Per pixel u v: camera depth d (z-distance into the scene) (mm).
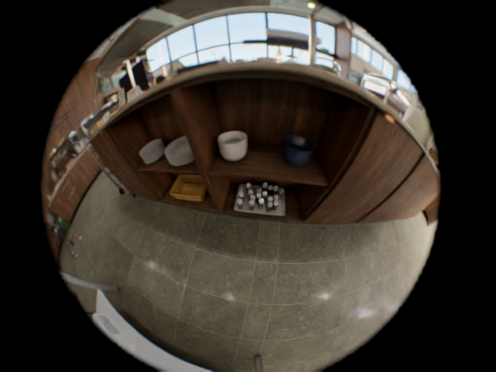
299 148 493
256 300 507
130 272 549
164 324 323
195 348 223
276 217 753
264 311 449
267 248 731
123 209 977
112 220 871
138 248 709
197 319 406
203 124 409
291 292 511
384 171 242
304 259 643
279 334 312
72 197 776
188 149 524
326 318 306
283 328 341
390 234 506
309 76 159
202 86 326
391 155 181
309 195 634
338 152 352
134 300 388
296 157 427
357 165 284
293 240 744
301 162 439
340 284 450
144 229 833
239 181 931
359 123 206
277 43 1604
